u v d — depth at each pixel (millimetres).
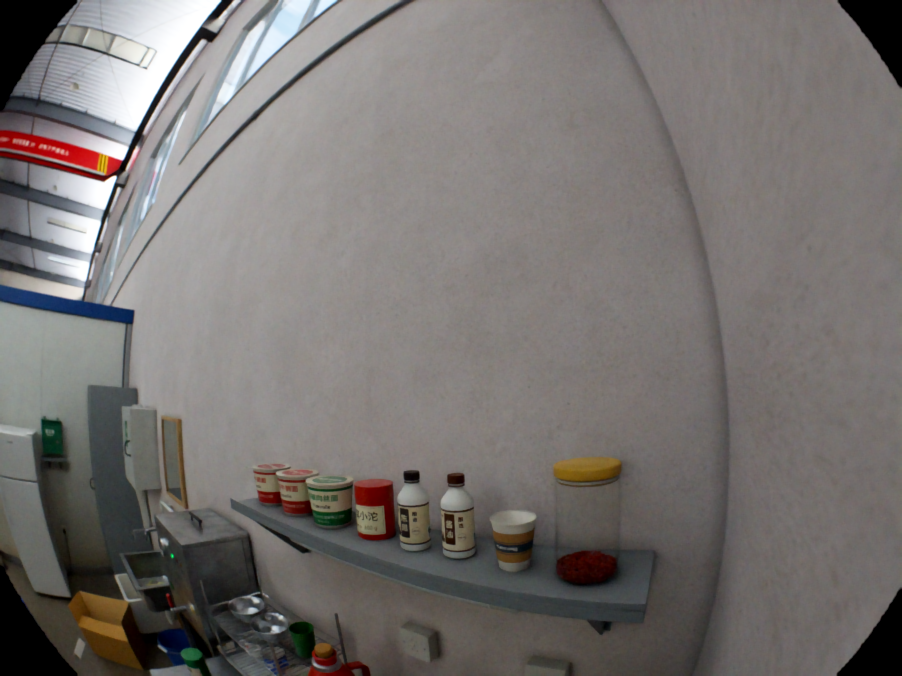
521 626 590
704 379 502
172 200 2409
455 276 772
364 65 1107
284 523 688
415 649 664
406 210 872
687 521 479
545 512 609
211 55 3754
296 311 1064
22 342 1590
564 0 702
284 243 1161
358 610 811
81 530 1792
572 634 535
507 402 677
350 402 892
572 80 675
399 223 879
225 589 962
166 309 1950
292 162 1236
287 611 983
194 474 1451
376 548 612
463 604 662
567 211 657
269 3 2712
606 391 586
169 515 1122
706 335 508
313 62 1315
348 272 954
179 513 1175
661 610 464
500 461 669
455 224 789
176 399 1656
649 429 539
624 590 391
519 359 676
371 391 858
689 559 463
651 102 579
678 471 503
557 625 555
